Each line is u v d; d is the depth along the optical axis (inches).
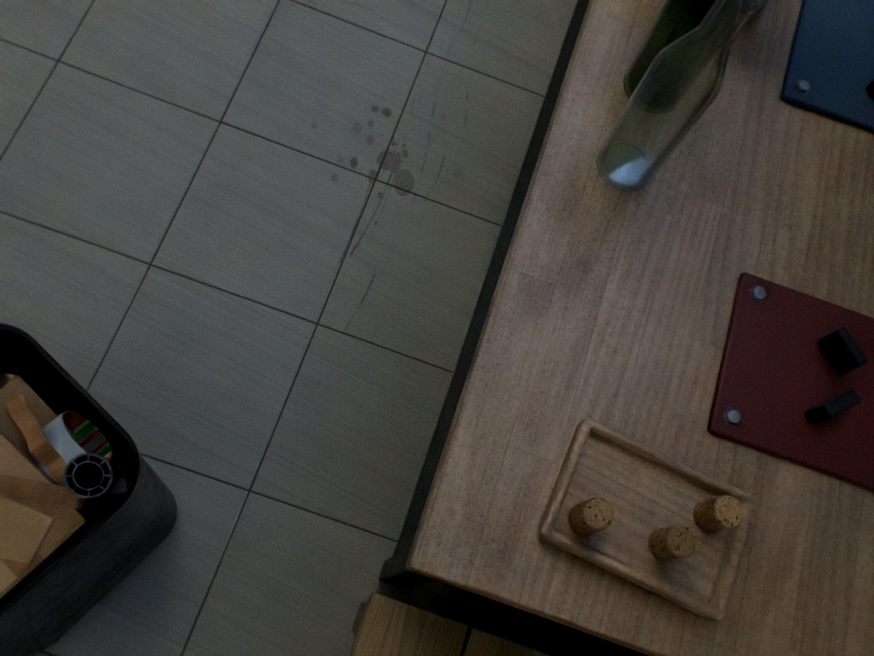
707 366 27.45
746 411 26.82
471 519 24.75
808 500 26.55
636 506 25.31
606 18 31.21
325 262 63.43
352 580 56.67
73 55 65.56
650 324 27.61
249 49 68.10
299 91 67.63
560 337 26.98
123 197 62.59
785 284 28.85
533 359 26.61
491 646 39.11
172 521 54.02
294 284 62.52
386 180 66.37
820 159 30.68
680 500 25.58
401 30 70.91
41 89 64.35
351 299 62.83
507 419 25.86
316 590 56.13
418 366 62.00
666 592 24.20
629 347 27.24
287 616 55.38
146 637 53.79
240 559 56.02
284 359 60.66
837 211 30.10
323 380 60.59
